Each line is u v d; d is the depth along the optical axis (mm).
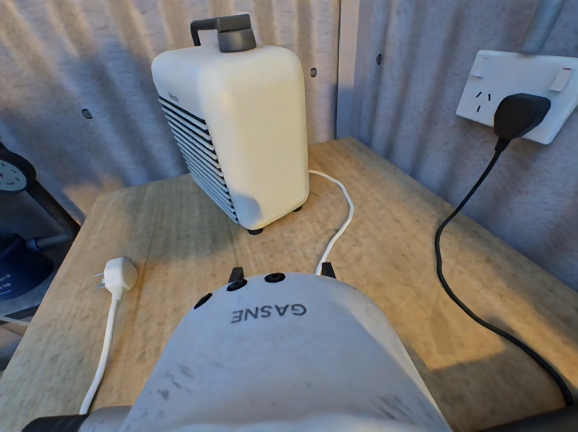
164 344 247
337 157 519
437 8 321
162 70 282
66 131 429
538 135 240
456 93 328
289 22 437
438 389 199
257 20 418
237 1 403
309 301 62
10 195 469
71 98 415
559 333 222
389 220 356
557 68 214
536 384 195
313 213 384
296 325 55
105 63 402
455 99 333
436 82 363
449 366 210
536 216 283
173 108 298
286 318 56
